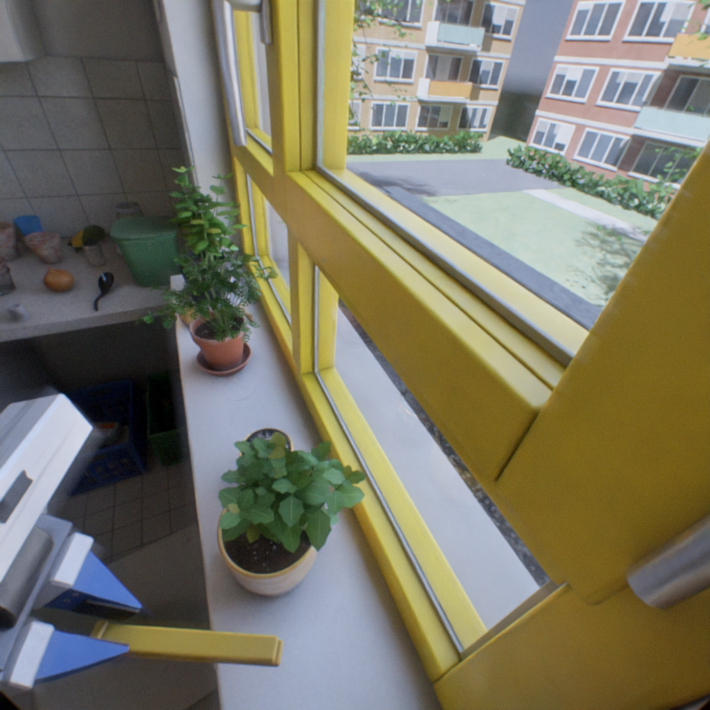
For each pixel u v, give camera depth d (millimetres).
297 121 377
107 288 1106
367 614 441
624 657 161
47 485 144
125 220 1087
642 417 107
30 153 1179
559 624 194
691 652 133
